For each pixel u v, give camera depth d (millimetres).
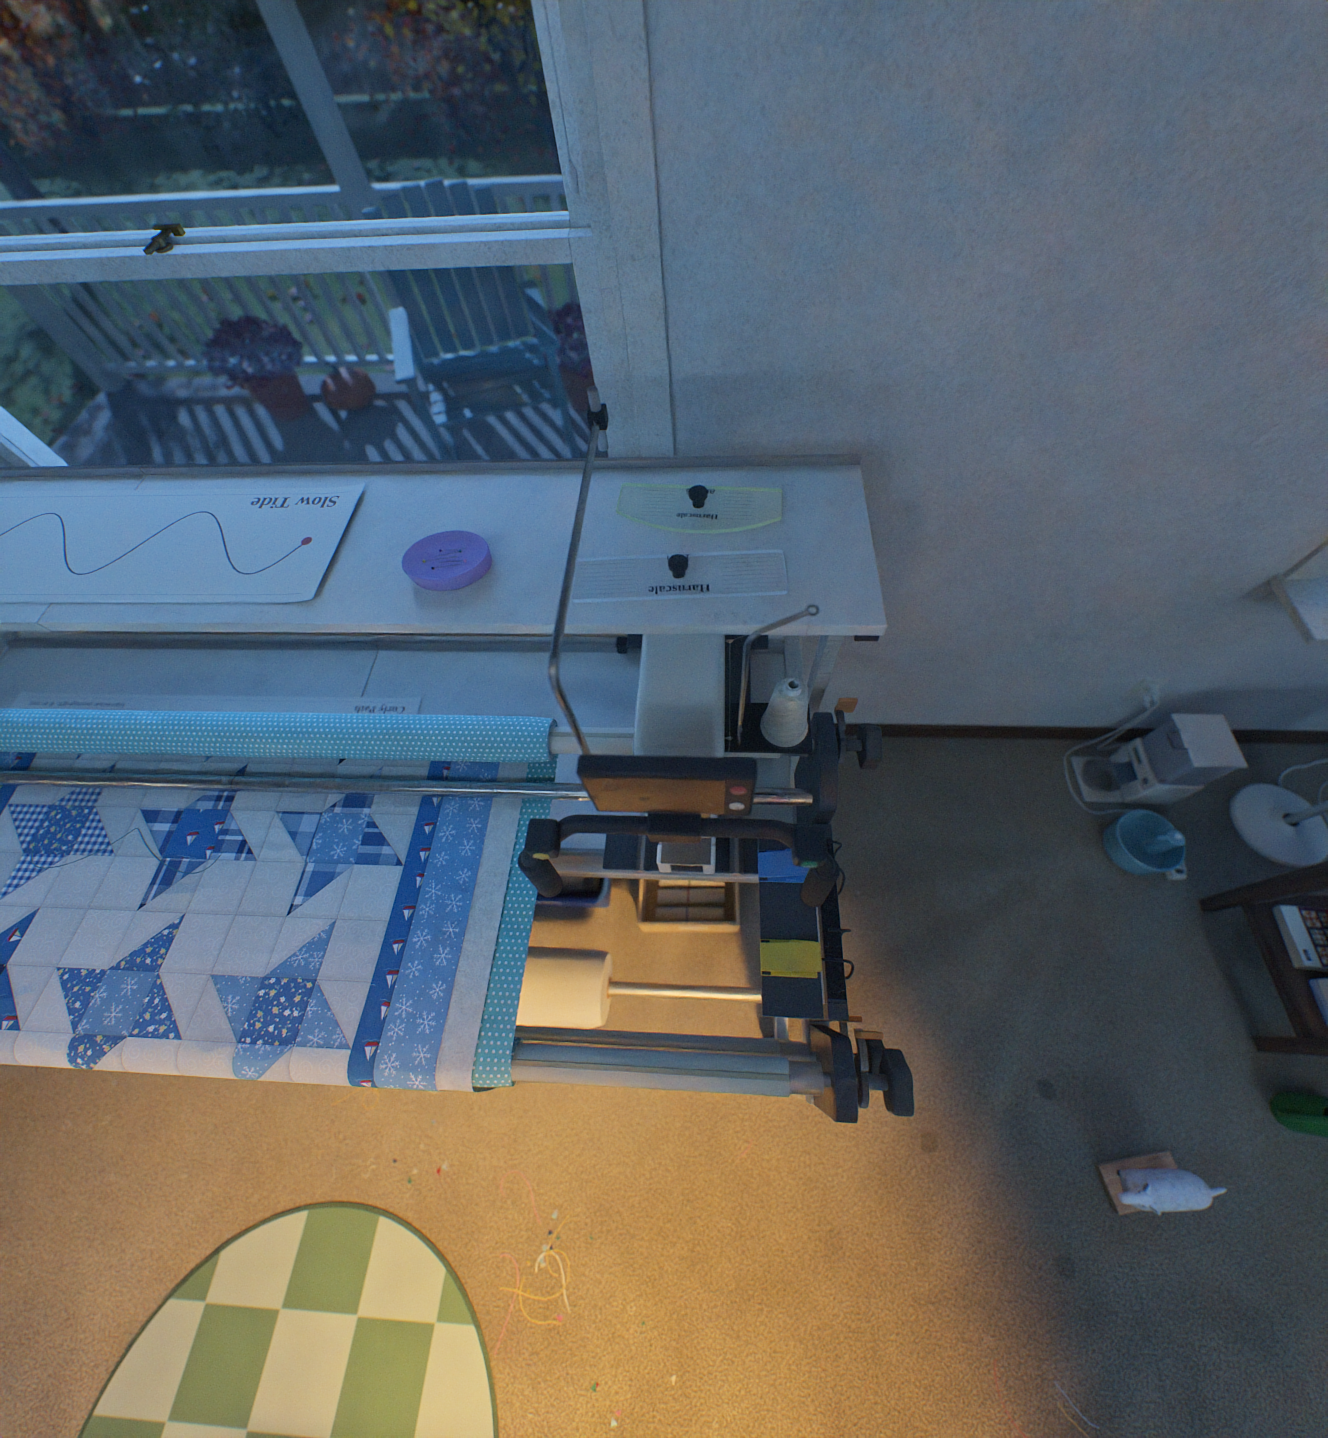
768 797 915
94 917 909
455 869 914
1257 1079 1529
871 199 751
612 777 534
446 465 787
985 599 1423
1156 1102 1516
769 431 1049
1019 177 725
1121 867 1803
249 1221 1492
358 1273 1427
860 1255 1399
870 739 904
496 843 932
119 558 740
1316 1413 1238
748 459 757
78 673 1409
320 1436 1294
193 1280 1437
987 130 689
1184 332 873
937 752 2039
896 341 903
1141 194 734
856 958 1724
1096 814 1901
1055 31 619
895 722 2003
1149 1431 1237
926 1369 1299
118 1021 828
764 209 765
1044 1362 1295
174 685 1375
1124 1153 1468
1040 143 697
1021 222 765
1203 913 1736
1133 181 723
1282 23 607
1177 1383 1269
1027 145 699
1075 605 1427
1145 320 861
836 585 658
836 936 842
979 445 1054
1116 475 1097
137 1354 1376
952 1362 1303
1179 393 954
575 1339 1353
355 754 965
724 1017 1666
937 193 742
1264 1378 1266
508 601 672
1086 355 908
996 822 1905
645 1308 1373
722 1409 1285
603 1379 1318
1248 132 680
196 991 844
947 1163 1477
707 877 1099
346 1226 1473
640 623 646
